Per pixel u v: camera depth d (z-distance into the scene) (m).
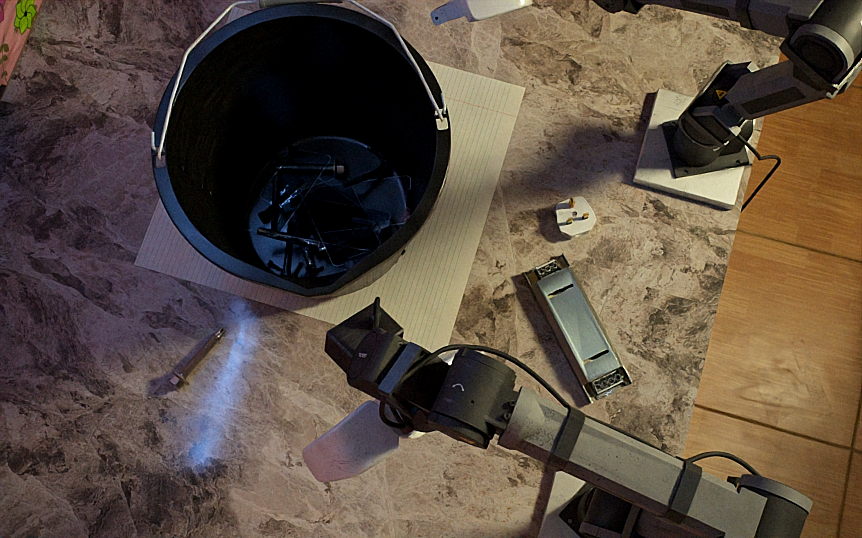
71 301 1.436
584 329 1.392
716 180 1.454
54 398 1.403
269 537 1.354
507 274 1.439
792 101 1.185
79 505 1.367
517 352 1.412
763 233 2.401
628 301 1.428
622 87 1.508
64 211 1.468
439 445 1.381
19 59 1.527
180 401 1.400
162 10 1.545
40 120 1.503
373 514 1.360
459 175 1.476
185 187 1.241
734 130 1.288
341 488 1.369
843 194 2.422
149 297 1.436
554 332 1.404
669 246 1.447
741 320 2.350
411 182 1.426
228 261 1.170
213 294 1.436
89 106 1.508
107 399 1.401
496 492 1.365
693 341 1.413
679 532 1.081
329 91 1.386
